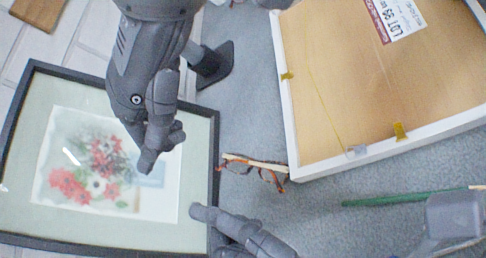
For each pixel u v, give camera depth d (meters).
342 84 0.342
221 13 0.640
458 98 0.239
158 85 0.172
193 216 0.205
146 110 0.186
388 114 0.289
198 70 0.555
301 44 0.410
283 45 0.436
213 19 0.656
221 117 0.511
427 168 0.258
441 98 0.252
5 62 0.332
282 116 0.416
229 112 0.501
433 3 0.282
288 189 0.368
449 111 0.243
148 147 0.199
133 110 0.180
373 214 0.283
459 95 0.239
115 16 0.517
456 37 0.254
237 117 0.482
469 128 0.235
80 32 0.447
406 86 0.283
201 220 0.202
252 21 0.545
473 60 0.236
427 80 0.268
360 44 0.340
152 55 0.159
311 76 0.367
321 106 0.353
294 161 0.348
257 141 0.434
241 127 0.467
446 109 0.246
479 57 0.232
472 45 0.240
